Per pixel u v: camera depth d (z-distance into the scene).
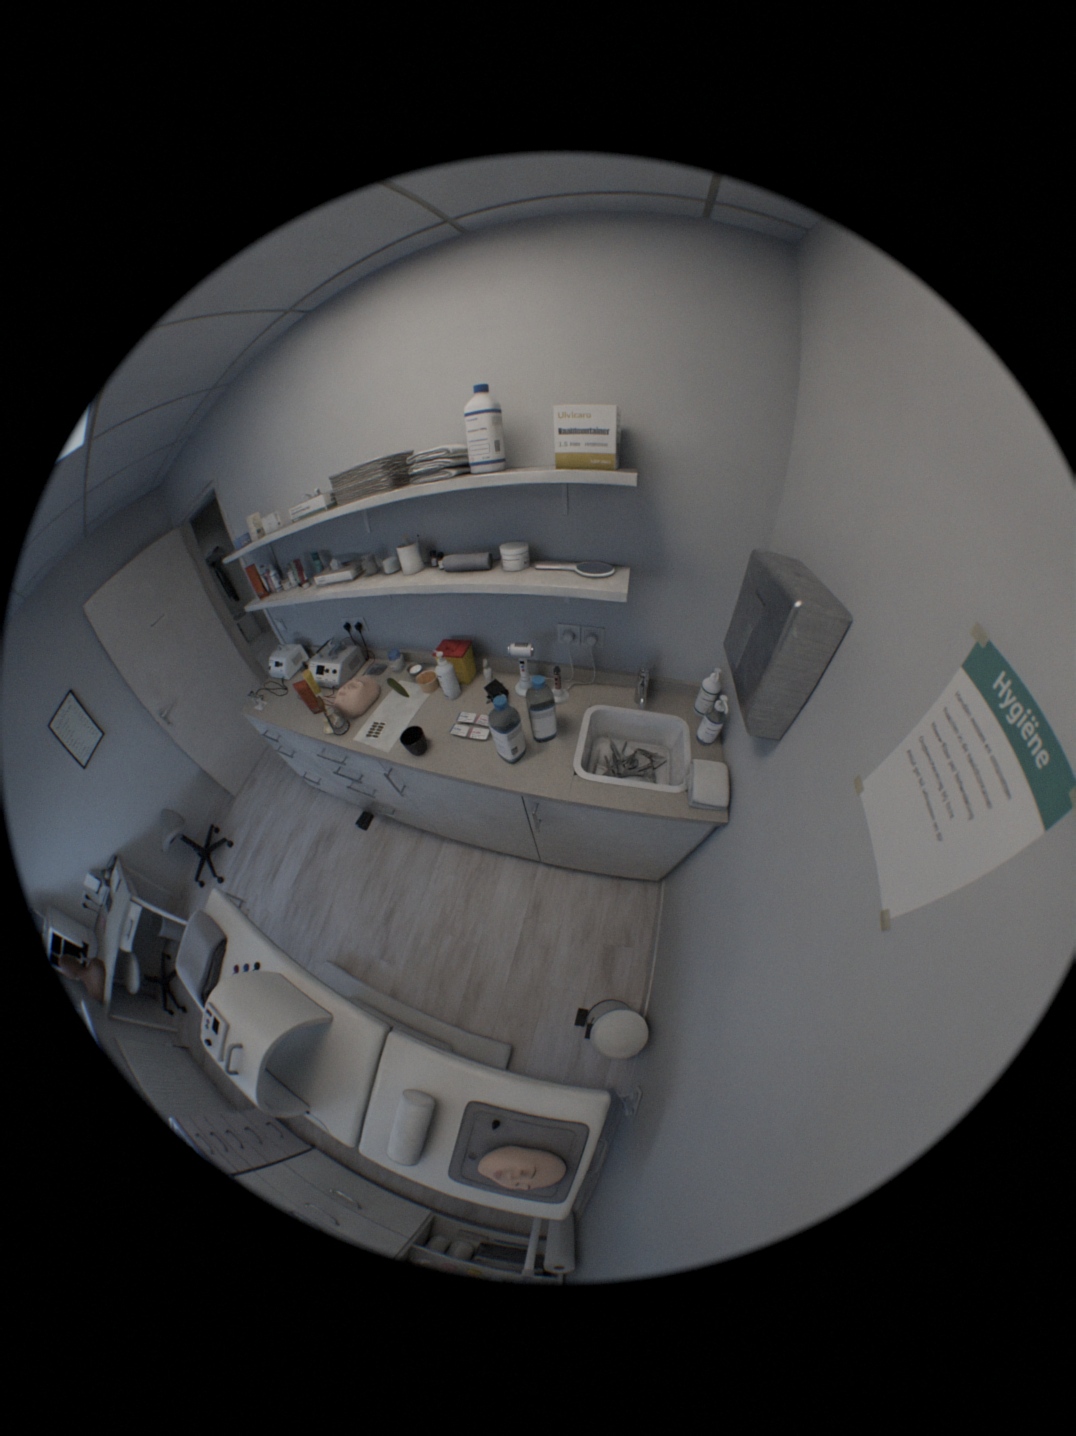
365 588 0.893
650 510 0.743
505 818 1.160
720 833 0.894
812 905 0.370
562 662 1.233
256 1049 0.233
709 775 0.875
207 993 0.368
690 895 1.013
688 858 1.159
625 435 0.598
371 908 1.392
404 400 0.554
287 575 1.115
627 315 0.327
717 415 0.492
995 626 0.100
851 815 0.344
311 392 0.468
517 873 1.584
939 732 0.193
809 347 0.221
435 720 1.129
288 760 1.551
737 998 0.460
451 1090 0.445
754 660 0.566
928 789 0.200
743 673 0.622
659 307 0.289
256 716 1.179
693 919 0.907
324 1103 0.282
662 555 0.835
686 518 0.733
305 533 0.934
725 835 0.851
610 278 0.238
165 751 1.141
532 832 1.232
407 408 0.576
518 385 0.526
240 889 1.284
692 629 0.994
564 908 1.453
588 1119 0.393
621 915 1.415
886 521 0.252
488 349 0.439
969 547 0.112
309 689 1.066
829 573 0.440
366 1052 0.483
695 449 0.581
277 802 1.800
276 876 1.417
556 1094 0.461
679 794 0.905
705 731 0.972
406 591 0.878
